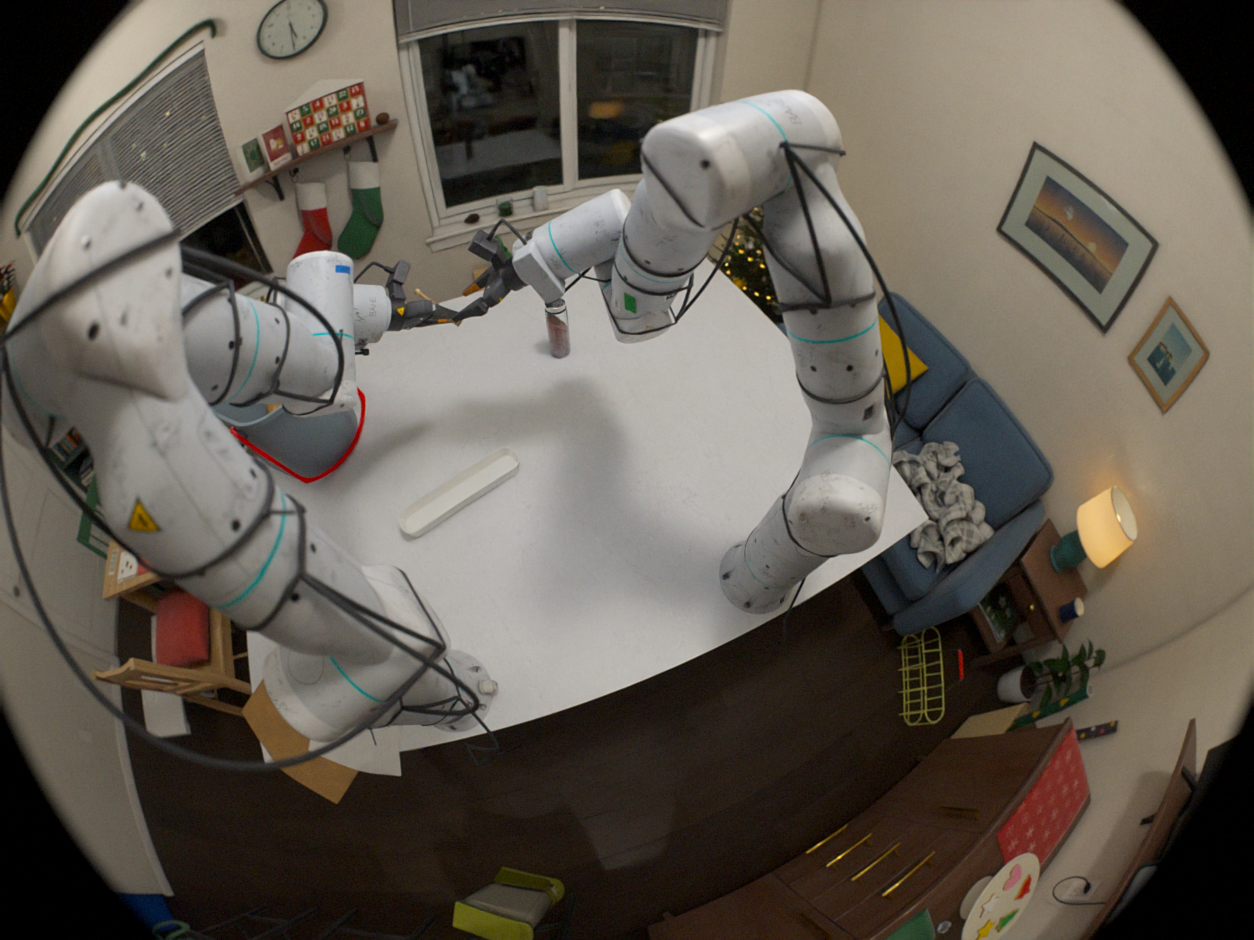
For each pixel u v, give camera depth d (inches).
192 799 25.90
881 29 35.66
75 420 2.51
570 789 44.19
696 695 52.67
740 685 53.43
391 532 31.43
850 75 48.84
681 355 44.53
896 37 34.52
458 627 27.49
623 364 43.35
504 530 32.22
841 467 16.82
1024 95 22.03
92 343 2.29
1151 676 16.55
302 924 18.67
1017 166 31.15
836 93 54.51
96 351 2.44
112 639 36.47
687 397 40.97
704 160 9.37
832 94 55.49
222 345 8.20
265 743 19.08
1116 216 18.74
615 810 42.62
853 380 15.00
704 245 15.34
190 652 28.76
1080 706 29.63
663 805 43.15
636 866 37.39
